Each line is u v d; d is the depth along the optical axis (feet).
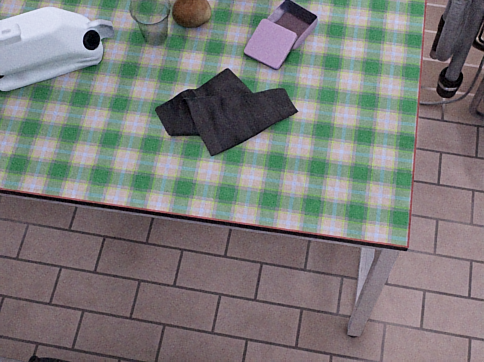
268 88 5.909
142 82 5.944
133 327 7.798
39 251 8.168
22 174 5.604
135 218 8.325
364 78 5.942
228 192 5.525
